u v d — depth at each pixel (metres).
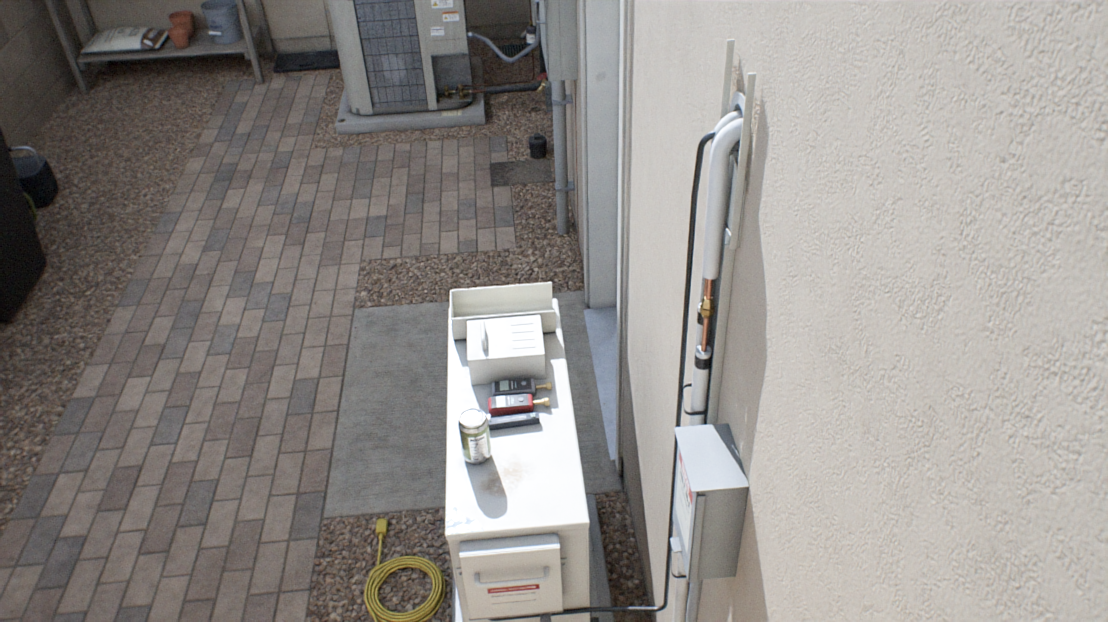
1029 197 0.575
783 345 1.125
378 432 3.401
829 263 0.940
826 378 0.978
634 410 2.675
